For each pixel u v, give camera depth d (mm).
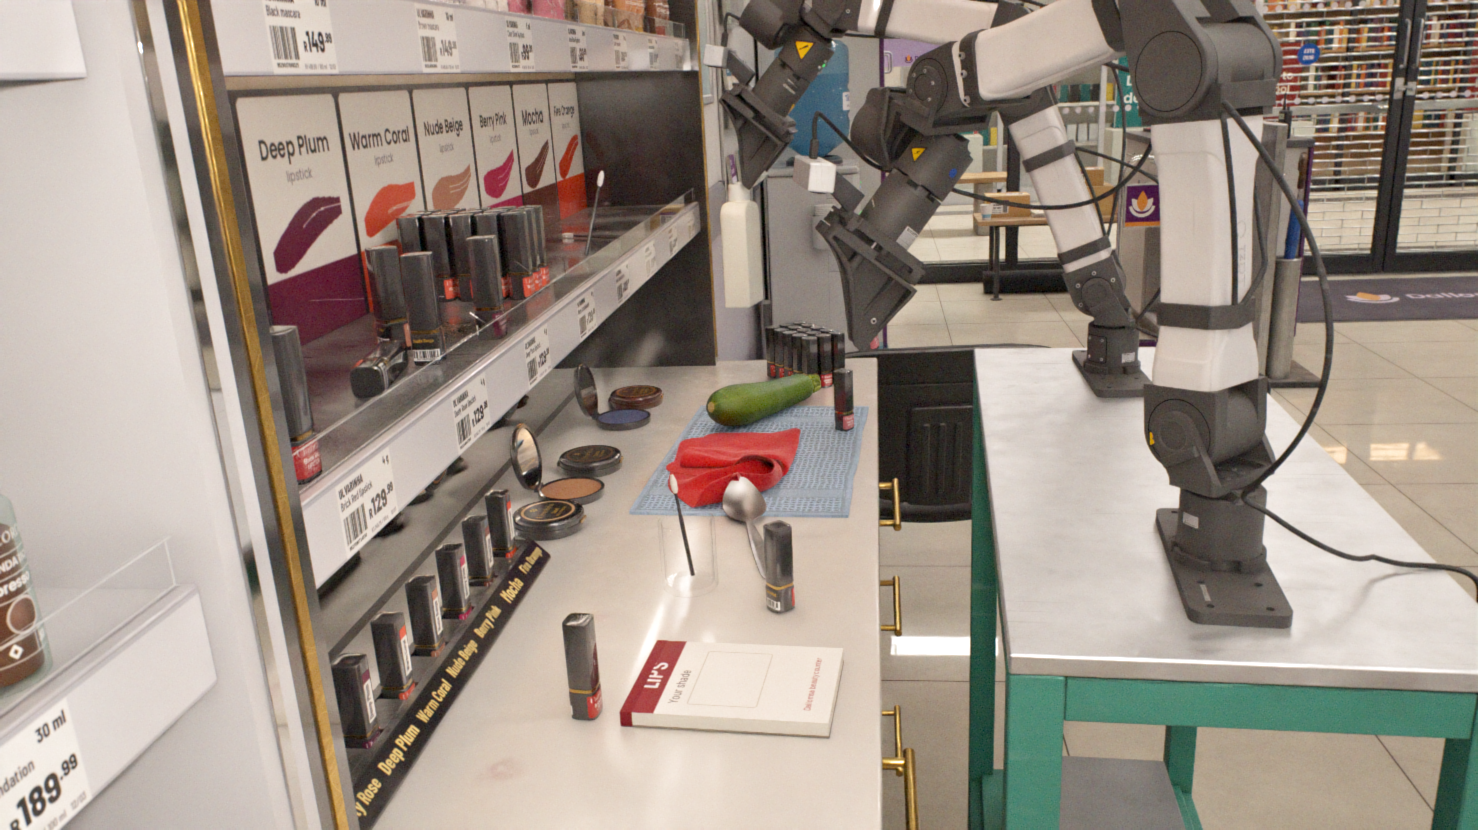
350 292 884
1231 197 775
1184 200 813
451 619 868
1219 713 760
